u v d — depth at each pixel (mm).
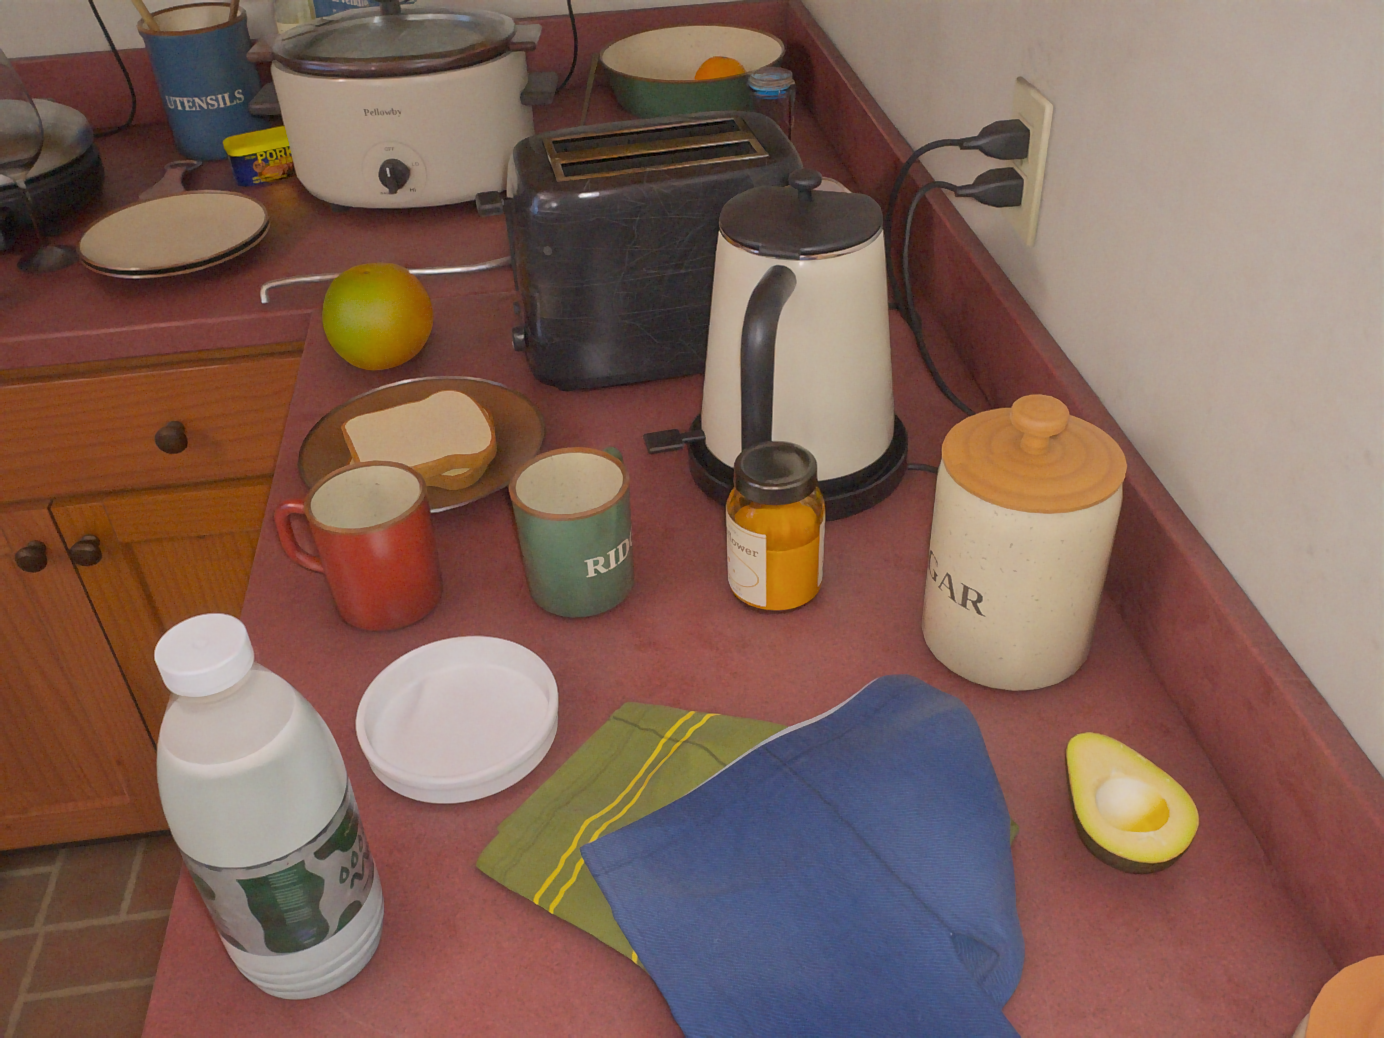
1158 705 792
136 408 1339
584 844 708
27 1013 1660
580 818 724
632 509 980
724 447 960
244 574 1494
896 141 1310
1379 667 610
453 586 913
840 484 952
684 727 772
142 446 1368
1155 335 805
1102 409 886
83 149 1455
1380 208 572
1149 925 666
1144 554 809
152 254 1353
